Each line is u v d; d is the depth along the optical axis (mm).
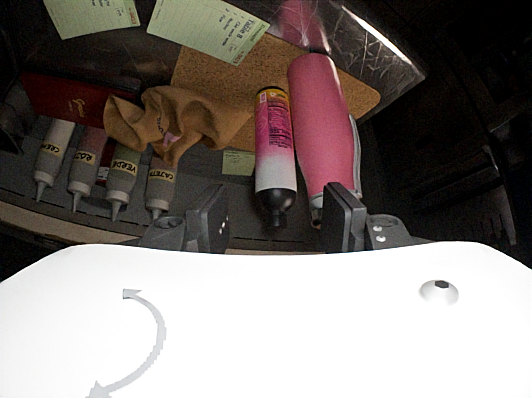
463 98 800
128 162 443
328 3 230
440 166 887
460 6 896
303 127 252
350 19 246
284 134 317
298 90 278
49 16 213
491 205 865
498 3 615
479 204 943
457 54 880
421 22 1101
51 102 344
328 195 99
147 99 369
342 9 235
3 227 434
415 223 1197
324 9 238
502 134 705
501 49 651
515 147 678
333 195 91
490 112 707
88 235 320
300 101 269
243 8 244
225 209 110
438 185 1037
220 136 411
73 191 386
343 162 223
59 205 496
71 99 344
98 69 317
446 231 1113
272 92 348
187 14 245
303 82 275
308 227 827
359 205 74
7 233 436
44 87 307
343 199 83
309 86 267
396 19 1132
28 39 235
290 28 268
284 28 268
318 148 232
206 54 305
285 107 343
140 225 542
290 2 234
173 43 288
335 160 223
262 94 353
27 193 457
